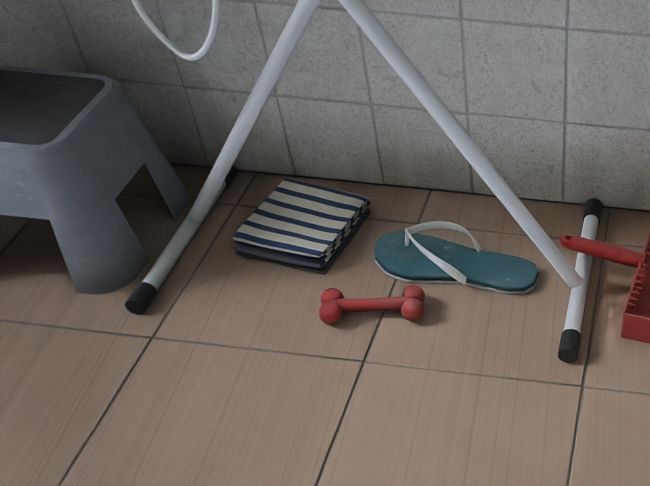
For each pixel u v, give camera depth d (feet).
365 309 4.121
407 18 4.154
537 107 4.408
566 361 3.991
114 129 4.136
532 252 4.521
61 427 3.664
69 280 4.276
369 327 4.117
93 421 3.690
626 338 4.113
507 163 4.672
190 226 4.470
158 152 4.470
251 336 4.054
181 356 3.956
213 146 4.832
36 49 4.527
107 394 3.792
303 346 4.021
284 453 3.606
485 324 4.153
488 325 4.149
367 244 4.525
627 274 4.426
